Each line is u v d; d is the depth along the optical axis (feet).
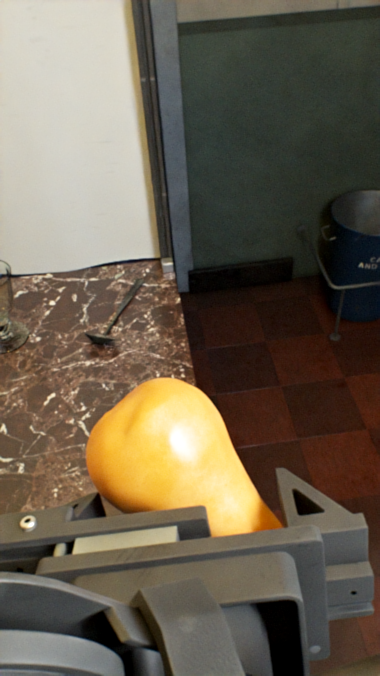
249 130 6.176
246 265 7.391
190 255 7.206
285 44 5.600
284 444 5.741
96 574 0.655
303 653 0.640
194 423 0.797
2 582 0.319
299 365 6.532
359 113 6.214
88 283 3.009
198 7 5.261
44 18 2.265
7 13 2.213
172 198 6.599
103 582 0.643
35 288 3.000
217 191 6.647
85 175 2.763
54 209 2.830
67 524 0.718
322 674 0.407
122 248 3.095
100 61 2.409
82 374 2.523
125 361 2.570
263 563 0.633
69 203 2.832
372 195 6.727
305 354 6.657
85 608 0.364
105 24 2.309
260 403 6.148
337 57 5.758
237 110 6.001
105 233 3.011
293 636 0.718
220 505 0.806
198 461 0.786
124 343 2.657
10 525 0.732
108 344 2.657
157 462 0.766
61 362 2.585
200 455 0.789
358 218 6.938
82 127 2.599
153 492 0.774
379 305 6.819
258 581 0.613
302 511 0.843
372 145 6.508
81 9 2.264
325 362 6.547
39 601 0.345
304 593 0.680
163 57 5.503
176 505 0.786
